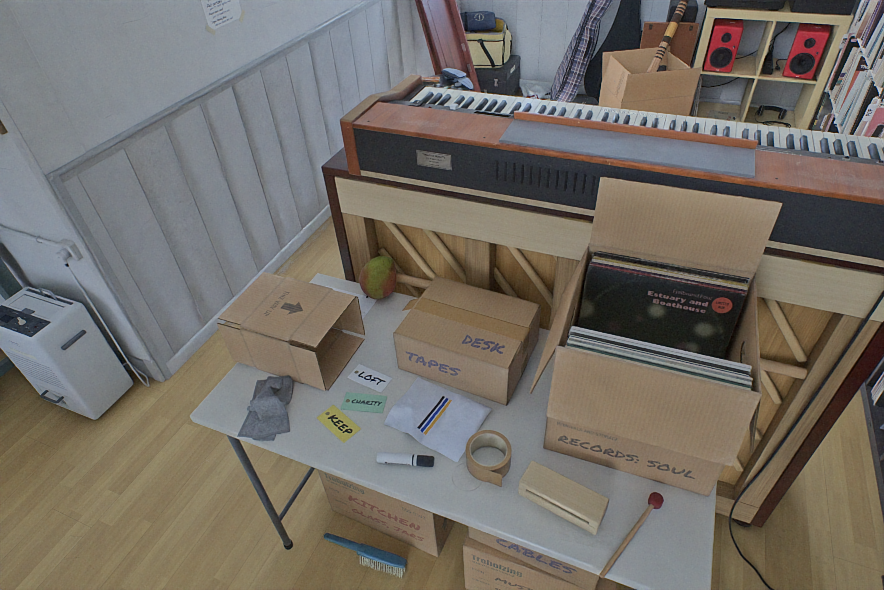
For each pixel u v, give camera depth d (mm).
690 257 1170
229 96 2390
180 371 2443
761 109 3918
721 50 3607
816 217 1070
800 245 1116
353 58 3208
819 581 1682
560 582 1448
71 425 2249
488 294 1426
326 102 3058
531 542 1077
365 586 1731
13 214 1997
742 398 925
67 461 2122
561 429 1161
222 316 1369
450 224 1463
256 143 2612
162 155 2139
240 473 2049
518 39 4455
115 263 2053
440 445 1239
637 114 1449
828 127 3256
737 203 1070
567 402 1056
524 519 1112
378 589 1722
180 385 2382
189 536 1878
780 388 1454
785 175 1081
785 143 1280
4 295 2236
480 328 1334
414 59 3922
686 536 1072
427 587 1720
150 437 2188
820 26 3434
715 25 3545
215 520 1916
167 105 2127
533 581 1503
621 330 1260
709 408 956
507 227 1397
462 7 4466
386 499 1667
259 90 2552
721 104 4138
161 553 1838
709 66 3685
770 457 1519
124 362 2428
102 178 1931
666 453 1090
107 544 1870
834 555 1736
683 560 1039
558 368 1030
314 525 1887
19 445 2188
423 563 1775
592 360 997
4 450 2173
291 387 1383
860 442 2028
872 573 1692
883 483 1863
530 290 1576
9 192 1908
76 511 1965
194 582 1764
